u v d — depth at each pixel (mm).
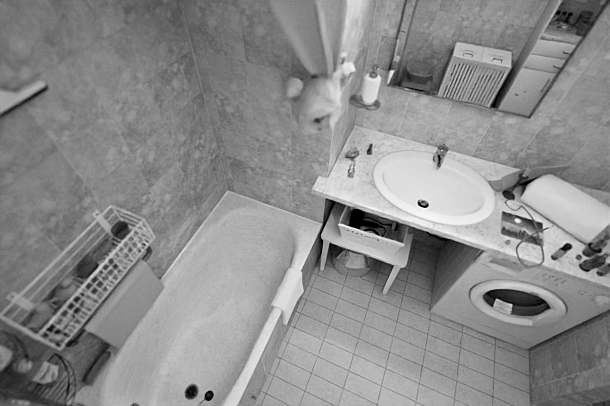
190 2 1249
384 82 1660
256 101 1478
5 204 913
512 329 1872
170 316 1823
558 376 1653
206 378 1812
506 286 1580
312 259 2060
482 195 1588
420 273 2299
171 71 1340
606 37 1187
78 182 1103
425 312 2123
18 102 842
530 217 1507
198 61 1446
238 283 2166
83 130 1060
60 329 1060
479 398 1817
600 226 1343
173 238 1738
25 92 845
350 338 2020
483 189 1601
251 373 1467
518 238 1431
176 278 1785
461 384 1861
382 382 1867
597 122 1398
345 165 1720
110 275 1182
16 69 835
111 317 1347
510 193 1576
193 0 1238
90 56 1004
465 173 1670
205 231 1950
